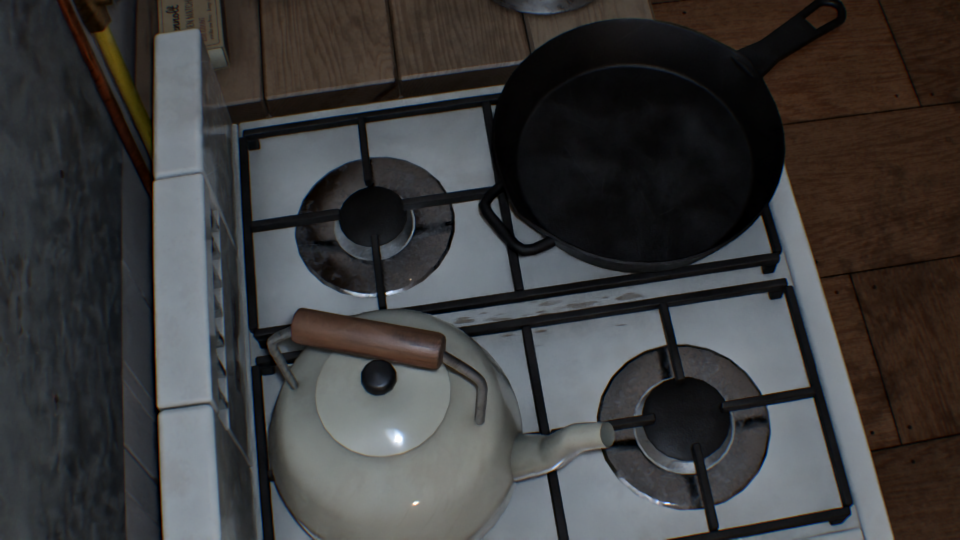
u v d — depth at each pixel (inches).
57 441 32.26
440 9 49.00
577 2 48.66
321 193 44.60
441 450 33.48
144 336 44.45
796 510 38.59
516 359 41.37
